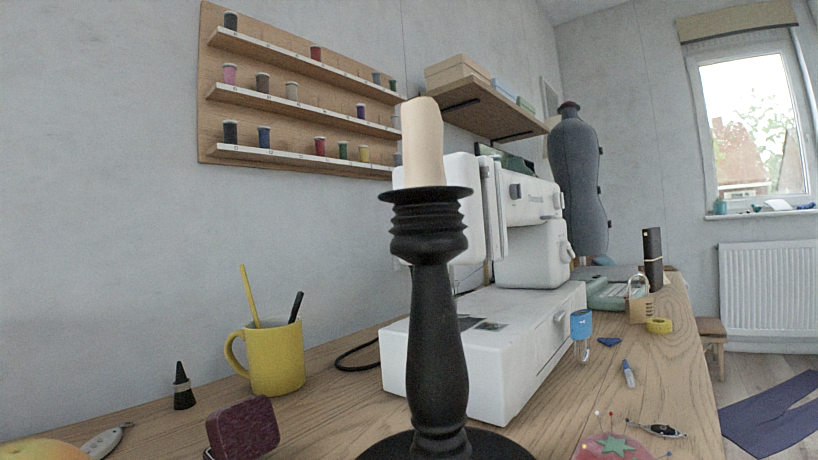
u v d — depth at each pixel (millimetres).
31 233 345
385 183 875
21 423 309
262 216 606
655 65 2144
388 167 791
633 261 2316
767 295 1734
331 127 730
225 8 547
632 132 2277
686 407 309
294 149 616
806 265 1583
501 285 622
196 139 520
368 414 371
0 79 304
